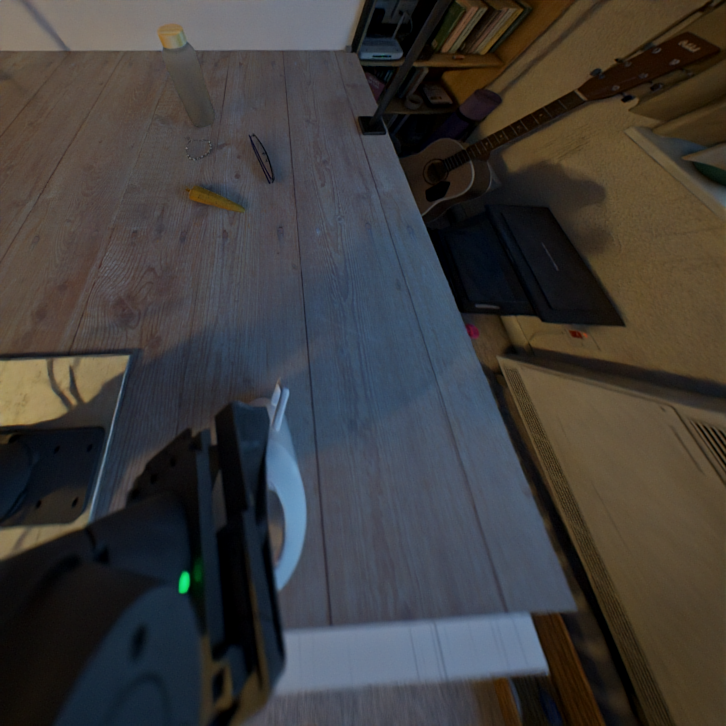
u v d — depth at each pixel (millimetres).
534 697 624
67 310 363
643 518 587
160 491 155
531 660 218
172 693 67
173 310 365
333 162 528
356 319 362
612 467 640
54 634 68
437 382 323
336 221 450
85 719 56
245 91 660
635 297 707
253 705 101
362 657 217
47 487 254
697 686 512
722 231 571
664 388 619
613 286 752
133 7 654
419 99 1311
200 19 688
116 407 297
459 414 306
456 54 1070
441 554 247
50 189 479
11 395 301
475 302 929
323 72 715
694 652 516
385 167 522
